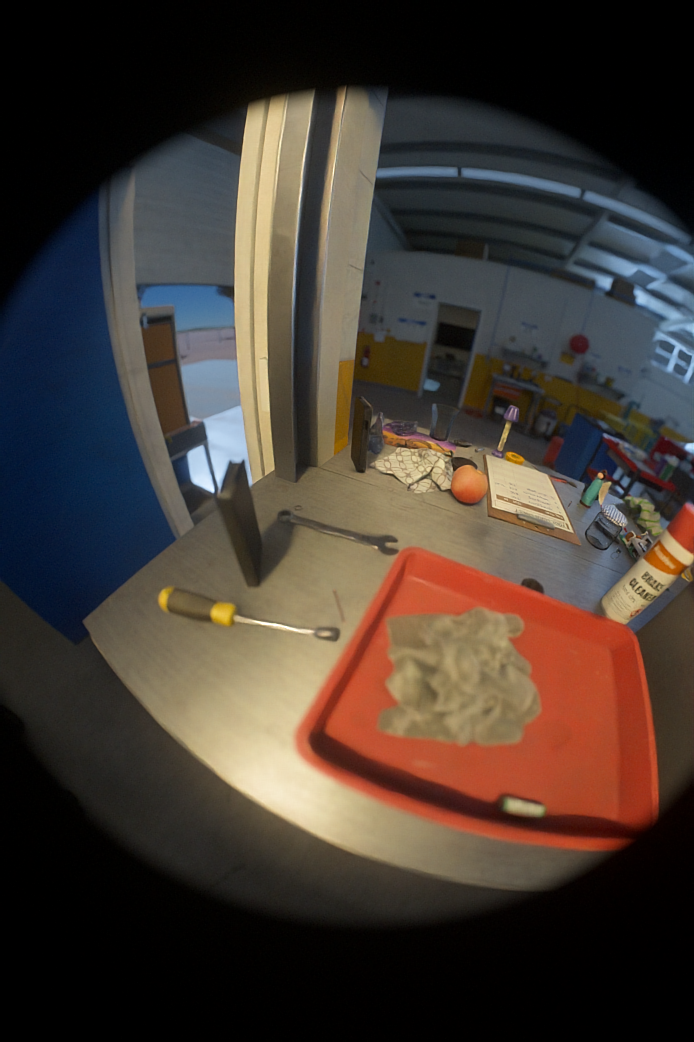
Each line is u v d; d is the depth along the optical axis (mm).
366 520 462
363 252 404
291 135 156
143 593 280
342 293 413
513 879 86
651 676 212
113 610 248
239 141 1124
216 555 356
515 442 3924
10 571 505
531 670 261
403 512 492
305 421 527
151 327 1165
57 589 716
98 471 808
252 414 564
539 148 1474
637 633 273
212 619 262
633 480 1381
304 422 529
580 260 4091
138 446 981
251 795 144
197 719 186
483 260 3654
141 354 820
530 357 3885
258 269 373
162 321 1315
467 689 200
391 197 3852
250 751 175
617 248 2906
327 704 196
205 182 1310
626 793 118
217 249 1904
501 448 763
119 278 566
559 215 2847
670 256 2134
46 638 771
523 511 537
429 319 4409
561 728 201
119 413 810
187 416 1726
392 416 4001
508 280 3426
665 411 5923
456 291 3906
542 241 4033
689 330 3955
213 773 635
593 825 108
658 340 4941
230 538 261
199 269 1871
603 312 2985
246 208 289
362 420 512
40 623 810
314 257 329
